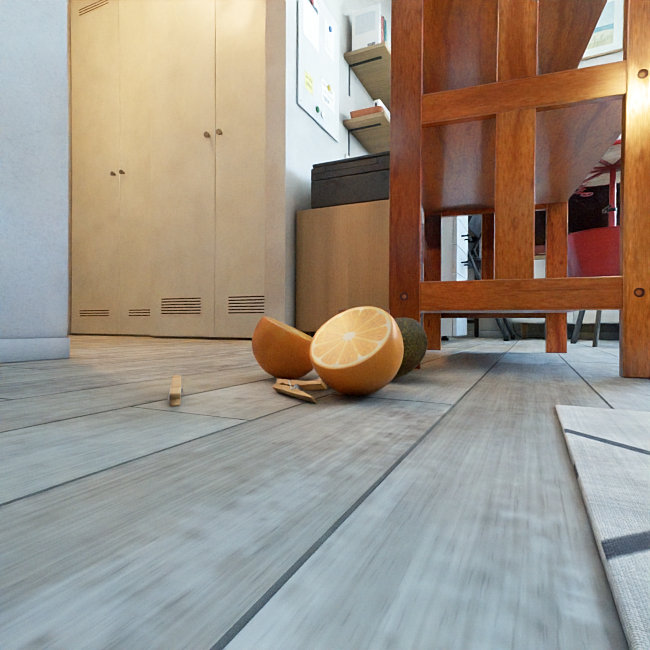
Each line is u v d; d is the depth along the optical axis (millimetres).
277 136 1769
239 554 138
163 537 149
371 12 2268
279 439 275
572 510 174
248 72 2114
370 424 319
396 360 424
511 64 685
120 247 2779
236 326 2134
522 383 560
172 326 2316
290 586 121
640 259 630
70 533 152
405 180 734
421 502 179
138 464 226
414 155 730
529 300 674
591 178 1898
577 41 1027
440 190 1125
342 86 2274
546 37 1011
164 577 126
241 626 107
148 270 2672
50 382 544
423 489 193
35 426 310
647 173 629
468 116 704
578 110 715
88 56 2915
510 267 683
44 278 890
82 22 2941
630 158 635
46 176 895
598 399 442
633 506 166
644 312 628
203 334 2224
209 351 1198
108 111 2832
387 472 217
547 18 951
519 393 475
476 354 1141
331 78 2121
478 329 3016
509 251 683
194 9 2262
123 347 1386
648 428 295
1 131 822
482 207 1284
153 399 421
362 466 224
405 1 737
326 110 2071
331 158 2152
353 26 2311
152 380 565
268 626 105
